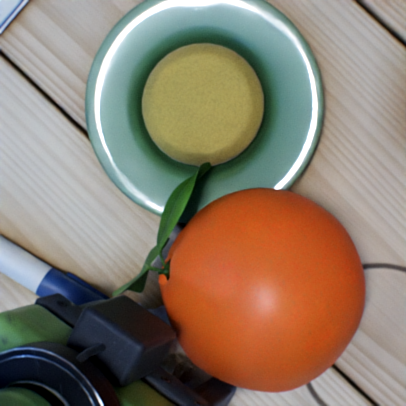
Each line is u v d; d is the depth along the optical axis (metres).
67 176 0.465
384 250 0.450
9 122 0.467
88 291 0.455
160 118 0.432
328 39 0.448
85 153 0.463
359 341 0.453
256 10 0.432
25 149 0.466
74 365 0.318
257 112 0.431
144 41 0.440
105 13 0.459
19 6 0.459
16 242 0.469
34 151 0.466
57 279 0.452
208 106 0.428
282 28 0.431
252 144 0.446
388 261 0.450
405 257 0.449
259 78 0.444
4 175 0.468
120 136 0.443
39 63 0.464
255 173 0.437
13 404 0.300
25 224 0.468
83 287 0.456
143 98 0.438
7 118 0.467
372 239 0.450
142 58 0.441
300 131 0.433
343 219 0.452
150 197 0.441
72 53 0.462
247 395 0.460
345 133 0.450
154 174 0.442
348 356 0.454
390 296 0.451
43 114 0.465
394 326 0.451
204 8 0.436
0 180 0.468
